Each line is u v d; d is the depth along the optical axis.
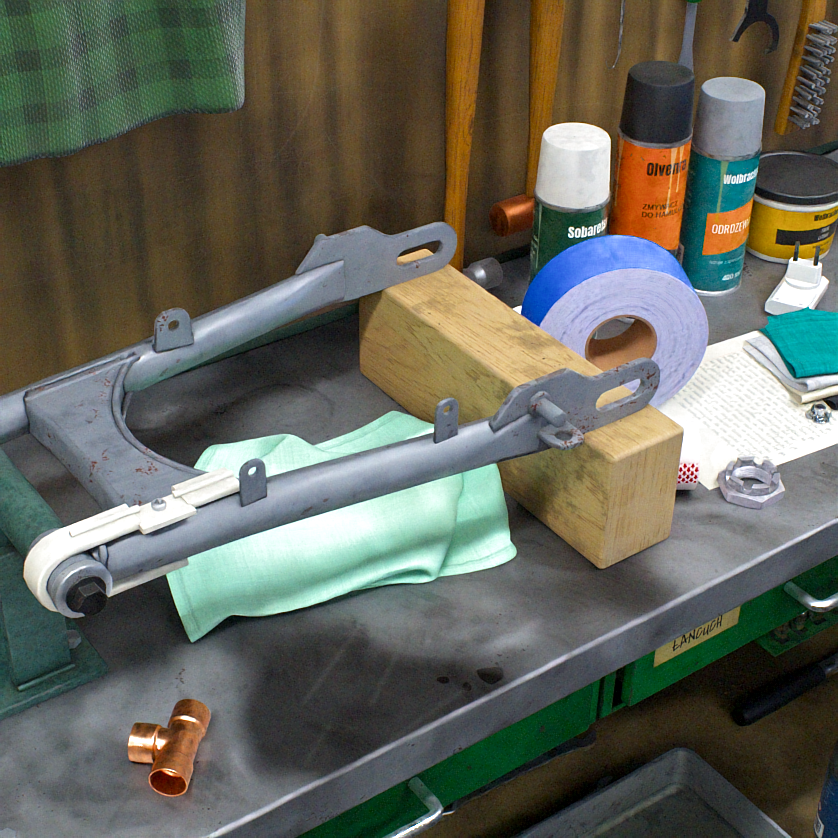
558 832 1.731
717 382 1.357
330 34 1.261
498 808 1.806
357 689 1.047
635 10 1.446
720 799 1.778
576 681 1.097
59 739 1.006
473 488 1.205
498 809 1.805
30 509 0.973
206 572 1.107
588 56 1.439
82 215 1.207
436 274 1.298
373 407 1.319
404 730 1.017
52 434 1.051
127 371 1.108
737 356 1.392
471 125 1.326
